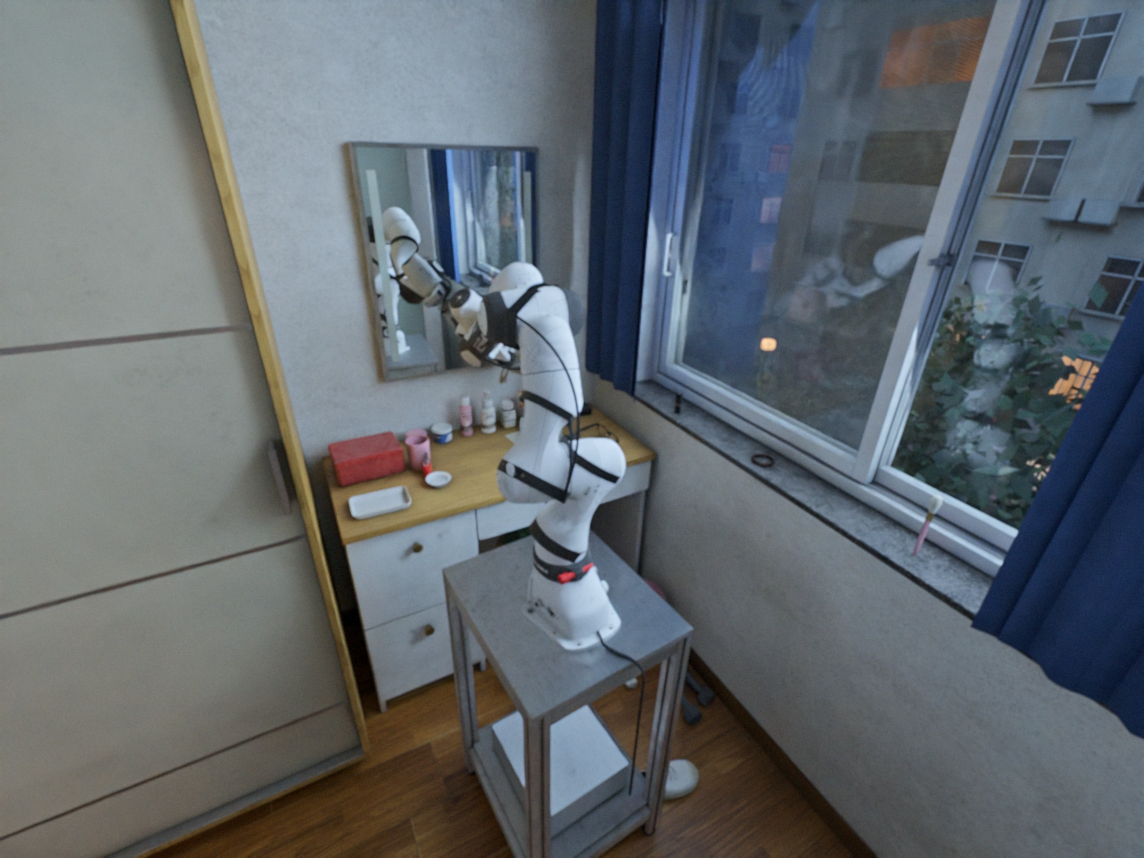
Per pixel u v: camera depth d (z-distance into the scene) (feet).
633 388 5.884
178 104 2.756
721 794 5.206
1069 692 3.056
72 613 3.513
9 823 3.891
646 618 3.795
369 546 4.843
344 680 4.835
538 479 3.222
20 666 3.494
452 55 4.879
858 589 4.175
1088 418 2.424
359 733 5.057
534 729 3.153
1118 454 2.400
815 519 4.407
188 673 4.079
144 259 2.946
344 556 6.477
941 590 3.512
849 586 4.244
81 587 3.474
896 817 4.295
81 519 3.316
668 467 6.109
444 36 4.789
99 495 3.309
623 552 7.117
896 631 3.956
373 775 5.279
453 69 4.928
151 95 2.695
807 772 5.101
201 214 2.984
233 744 4.542
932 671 3.769
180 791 4.482
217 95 4.229
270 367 3.385
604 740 4.811
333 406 5.671
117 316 2.992
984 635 3.407
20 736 3.676
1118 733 2.892
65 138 2.614
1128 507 2.406
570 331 3.621
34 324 2.839
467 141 5.235
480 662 6.291
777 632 5.076
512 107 5.304
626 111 4.973
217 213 3.016
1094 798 3.053
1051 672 2.748
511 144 5.443
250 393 3.481
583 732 4.872
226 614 4.030
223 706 4.344
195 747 4.376
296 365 5.329
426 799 5.097
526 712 3.158
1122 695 2.580
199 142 2.856
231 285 3.188
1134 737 2.834
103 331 2.989
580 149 5.807
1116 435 2.378
